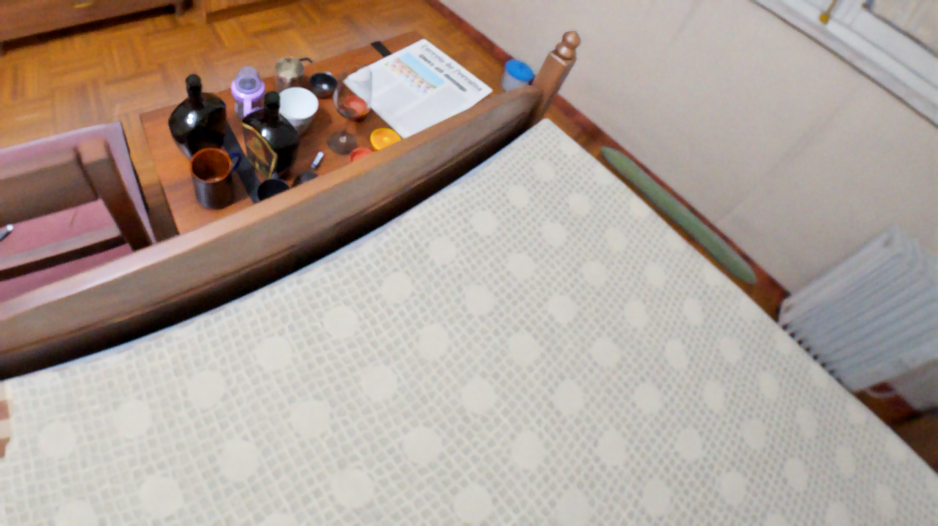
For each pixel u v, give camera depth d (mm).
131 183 804
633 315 519
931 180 481
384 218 757
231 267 533
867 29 698
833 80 767
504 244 655
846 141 725
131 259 425
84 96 1521
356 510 307
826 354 588
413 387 449
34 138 1305
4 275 419
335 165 883
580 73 1642
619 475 307
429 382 455
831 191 756
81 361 426
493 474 339
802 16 881
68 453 310
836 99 759
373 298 565
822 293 649
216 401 411
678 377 411
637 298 545
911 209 522
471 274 605
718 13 1098
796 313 702
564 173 794
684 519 232
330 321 529
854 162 698
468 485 329
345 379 456
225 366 454
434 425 402
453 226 686
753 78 1006
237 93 910
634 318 514
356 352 491
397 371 469
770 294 896
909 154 548
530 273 605
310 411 415
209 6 1920
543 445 364
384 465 357
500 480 331
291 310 538
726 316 477
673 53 1265
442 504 311
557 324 522
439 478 340
